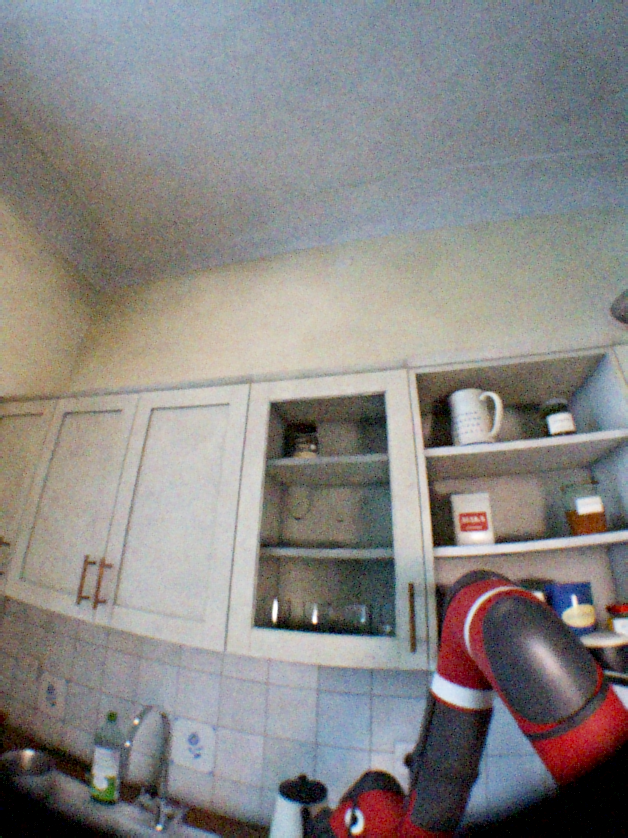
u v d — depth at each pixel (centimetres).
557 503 96.8
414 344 139.2
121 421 119.8
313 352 150.5
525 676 28.6
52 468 119.2
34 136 148.8
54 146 153.9
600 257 133.0
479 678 40.1
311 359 149.1
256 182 171.3
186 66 126.3
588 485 78.2
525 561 92.1
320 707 87.4
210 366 162.2
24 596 96.1
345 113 140.5
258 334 163.5
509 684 29.2
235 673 97.8
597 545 79.2
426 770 37.0
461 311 140.2
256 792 78.0
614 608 61.8
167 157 160.7
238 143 154.4
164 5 107.3
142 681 102.2
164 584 89.1
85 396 132.3
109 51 120.0
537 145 141.8
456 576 95.9
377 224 175.4
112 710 98.7
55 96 133.7
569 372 94.6
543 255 141.7
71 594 93.2
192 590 86.5
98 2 104.7
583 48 105.6
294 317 162.5
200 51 121.5
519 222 153.8
